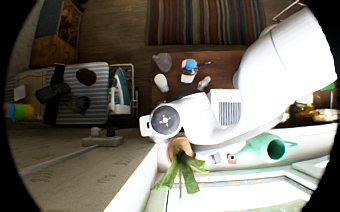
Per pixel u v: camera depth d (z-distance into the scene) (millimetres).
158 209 350
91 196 195
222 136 314
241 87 234
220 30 1694
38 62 1309
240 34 1676
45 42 1323
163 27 1731
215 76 793
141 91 1685
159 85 609
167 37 1714
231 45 1678
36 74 851
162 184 281
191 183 287
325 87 743
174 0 1753
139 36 1742
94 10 1809
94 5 1816
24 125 1263
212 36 1689
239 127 272
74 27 1672
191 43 1693
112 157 409
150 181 456
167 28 1728
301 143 589
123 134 960
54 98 726
